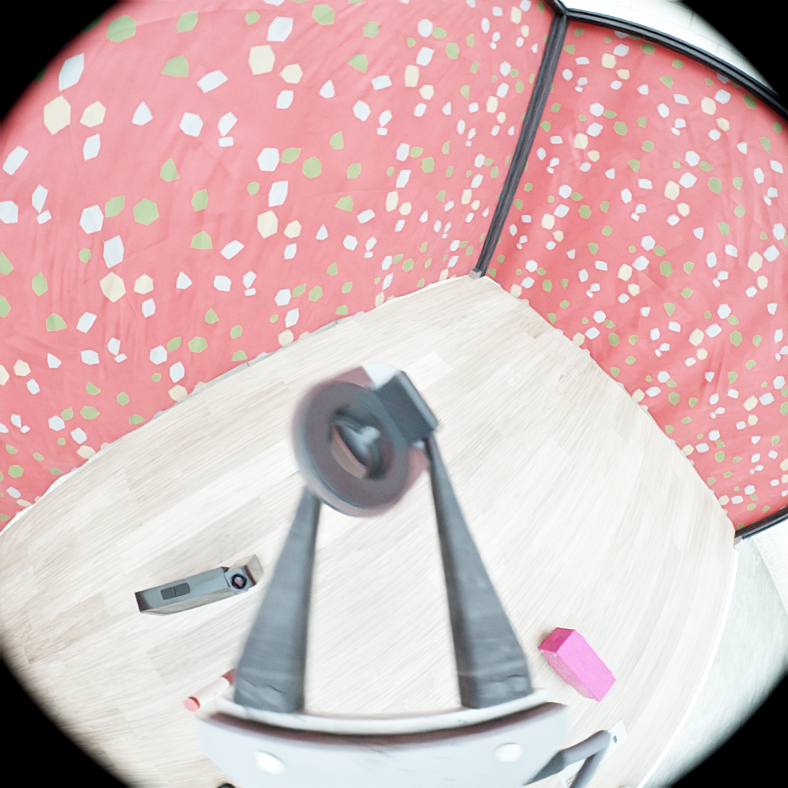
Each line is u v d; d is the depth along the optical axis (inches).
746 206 7.29
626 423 22.47
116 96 3.11
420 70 10.32
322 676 9.30
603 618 11.83
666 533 15.67
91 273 7.68
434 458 4.78
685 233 13.42
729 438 15.74
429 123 14.20
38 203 3.32
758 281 9.20
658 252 16.45
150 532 11.63
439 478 4.41
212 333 16.35
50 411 8.69
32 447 7.93
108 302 9.33
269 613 2.37
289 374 20.25
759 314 10.13
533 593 13.16
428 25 7.41
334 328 23.79
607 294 22.68
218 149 8.54
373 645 10.82
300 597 2.64
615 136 13.31
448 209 22.69
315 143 11.65
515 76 12.92
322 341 22.69
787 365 8.58
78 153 3.62
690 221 12.48
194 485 14.16
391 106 11.72
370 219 18.12
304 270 18.09
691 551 14.43
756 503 12.81
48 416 8.65
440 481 4.35
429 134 14.99
